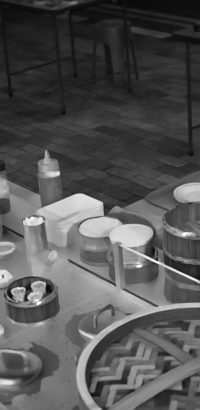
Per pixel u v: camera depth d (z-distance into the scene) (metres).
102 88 6.589
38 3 5.872
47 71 7.128
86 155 5.348
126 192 4.793
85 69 7.094
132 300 2.109
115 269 2.125
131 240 2.150
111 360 1.668
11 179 5.090
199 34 4.819
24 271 2.287
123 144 5.472
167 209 2.725
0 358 1.879
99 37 6.470
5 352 1.925
